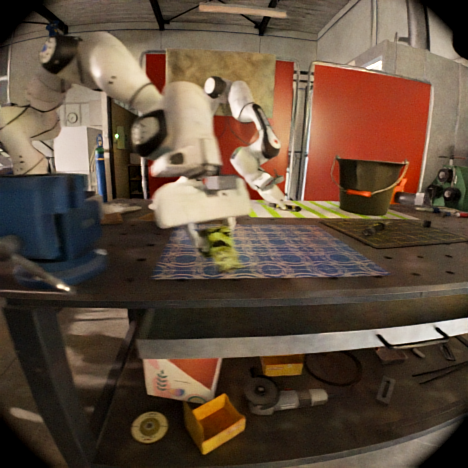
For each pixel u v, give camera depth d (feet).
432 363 3.597
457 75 8.783
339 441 2.543
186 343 1.802
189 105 1.533
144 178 7.220
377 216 3.656
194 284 1.539
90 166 20.211
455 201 7.378
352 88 7.053
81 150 19.561
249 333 2.133
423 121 7.485
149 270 1.705
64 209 1.259
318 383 3.355
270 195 3.500
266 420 2.825
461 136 9.515
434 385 3.179
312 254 2.082
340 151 7.538
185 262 1.846
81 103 24.861
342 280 1.647
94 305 1.658
